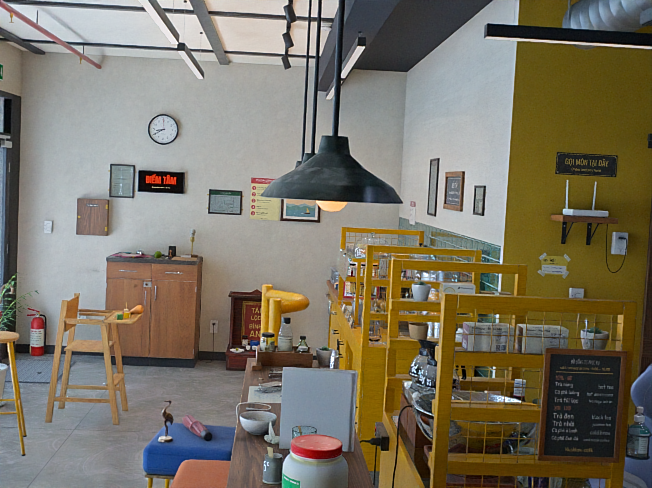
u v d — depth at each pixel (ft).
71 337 21.568
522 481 12.727
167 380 25.279
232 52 25.231
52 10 20.239
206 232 28.088
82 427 20.206
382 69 27.665
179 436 11.813
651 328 15.393
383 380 16.543
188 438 11.743
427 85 24.000
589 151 15.251
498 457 8.253
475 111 17.968
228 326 28.356
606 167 15.277
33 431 19.702
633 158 15.301
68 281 27.978
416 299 11.469
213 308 28.286
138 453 18.530
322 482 5.997
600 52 15.129
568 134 15.209
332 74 23.414
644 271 15.466
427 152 23.511
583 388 8.055
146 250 28.032
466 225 18.325
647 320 15.379
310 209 28.138
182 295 26.686
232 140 27.907
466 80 18.977
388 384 11.472
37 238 27.824
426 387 9.572
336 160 4.904
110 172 27.733
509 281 15.353
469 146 18.383
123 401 21.757
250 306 28.257
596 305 8.035
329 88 24.789
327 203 4.984
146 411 21.853
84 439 19.307
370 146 28.150
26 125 27.537
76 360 27.333
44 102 27.512
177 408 22.284
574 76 15.137
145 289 26.613
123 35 23.410
